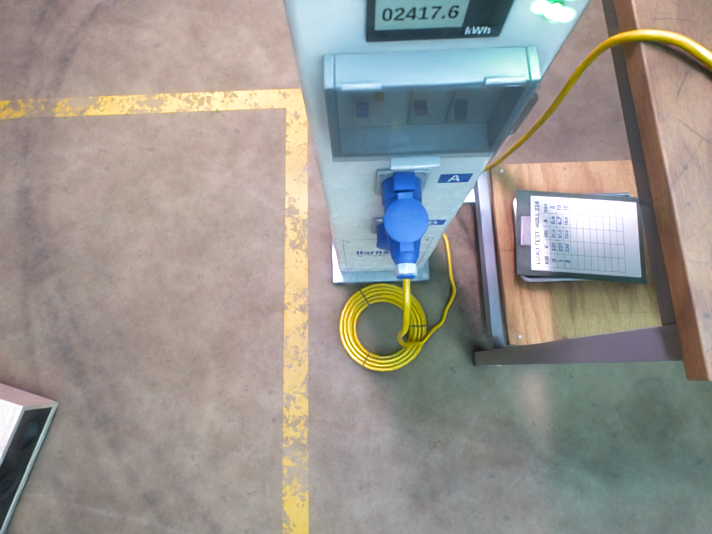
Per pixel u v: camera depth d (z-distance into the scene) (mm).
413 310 1232
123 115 1437
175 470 1185
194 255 1321
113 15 1528
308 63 395
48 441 1212
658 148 445
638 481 1144
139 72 1473
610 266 1024
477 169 617
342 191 682
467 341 1239
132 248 1332
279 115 1420
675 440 1163
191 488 1173
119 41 1503
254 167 1381
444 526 1134
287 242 1321
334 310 1270
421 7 331
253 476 1175
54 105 1453
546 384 1206
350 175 626
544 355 756
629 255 1028
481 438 1179
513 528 1128
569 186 1124
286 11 347
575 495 1141
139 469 1188
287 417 1207
